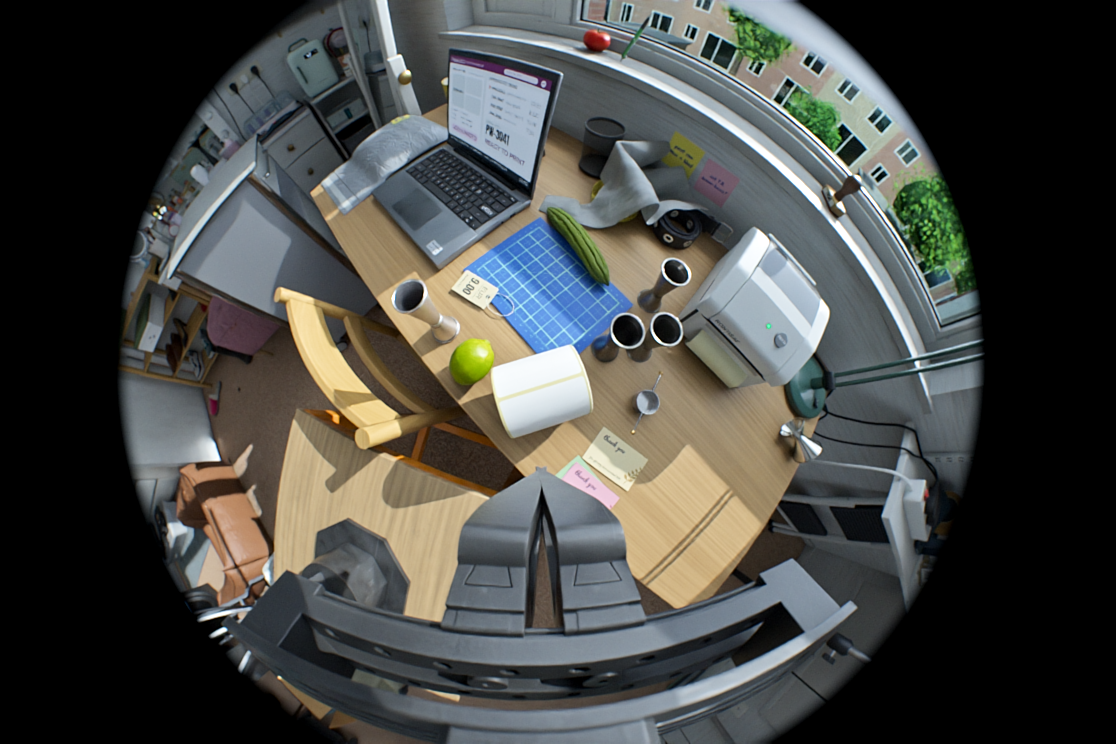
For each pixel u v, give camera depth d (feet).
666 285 0.997
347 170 1.434
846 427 1.396
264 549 2.369
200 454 2.359
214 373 3.251
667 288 1.014
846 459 1.525
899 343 0.698
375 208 1.345
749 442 1.102
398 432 1.075
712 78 0.874
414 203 1.291
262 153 1.303
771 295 0.814
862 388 1.118
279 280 1.904
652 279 1.282
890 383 0.882
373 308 3.732
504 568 0.173
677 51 0.871
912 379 0.674
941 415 0.529
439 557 1.014
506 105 0.970
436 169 1.365
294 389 3.347
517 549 0.179
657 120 1.153
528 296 1.218
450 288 1.222
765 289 0.818
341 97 2.549
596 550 0.181
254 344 2.882
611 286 1.250
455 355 0.970
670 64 0.946
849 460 1.492
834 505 1.718
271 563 1.947
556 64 1.191
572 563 0.177
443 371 1.126
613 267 1.287
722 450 1.090
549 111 0.874
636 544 0.982
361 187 1.383
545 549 0.289
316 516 1.001
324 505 1.022
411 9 1.065
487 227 1.256
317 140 2.337
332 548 0.935
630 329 0.963
